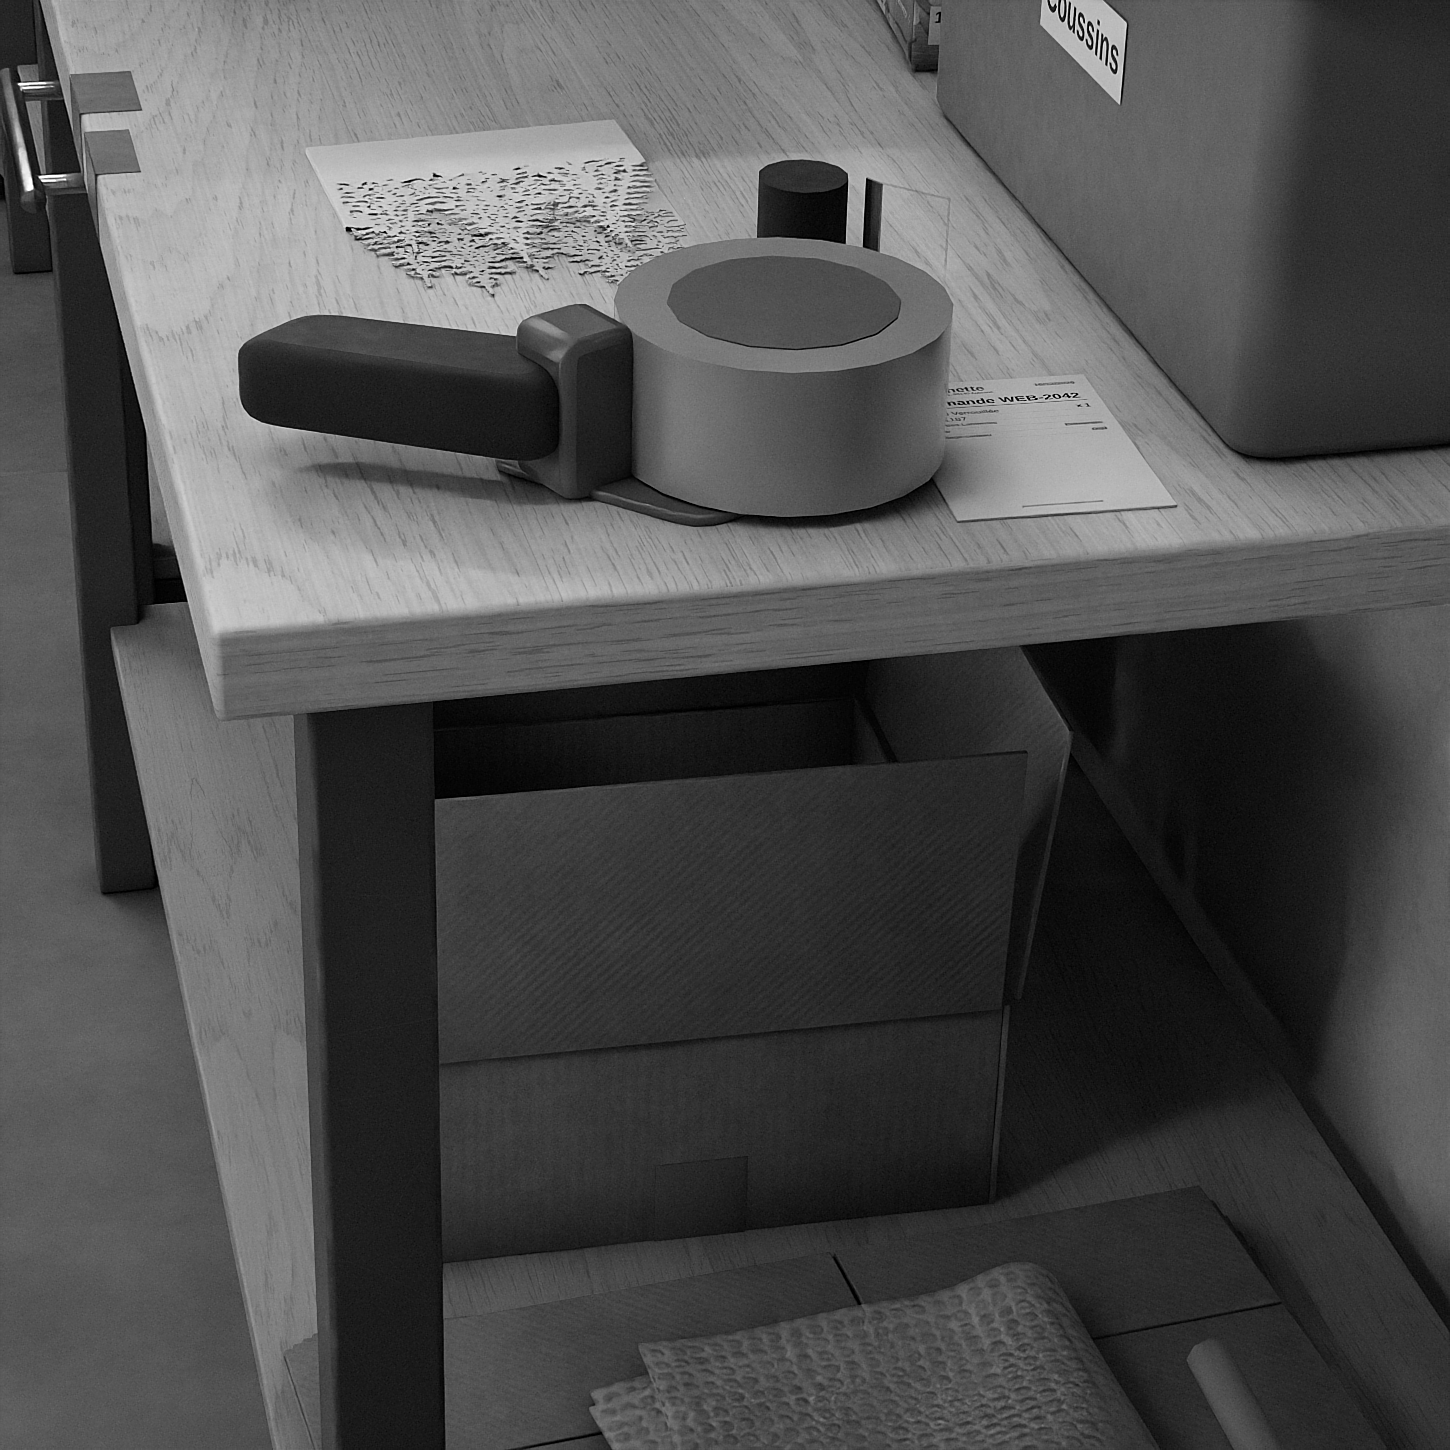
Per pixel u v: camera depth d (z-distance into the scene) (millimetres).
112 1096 2393
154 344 1249
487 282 1302
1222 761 2180
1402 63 1124
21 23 3500
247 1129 1993
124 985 2508
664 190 1391
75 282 2375
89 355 2403
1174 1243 1868
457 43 1537
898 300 1156
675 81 1501
